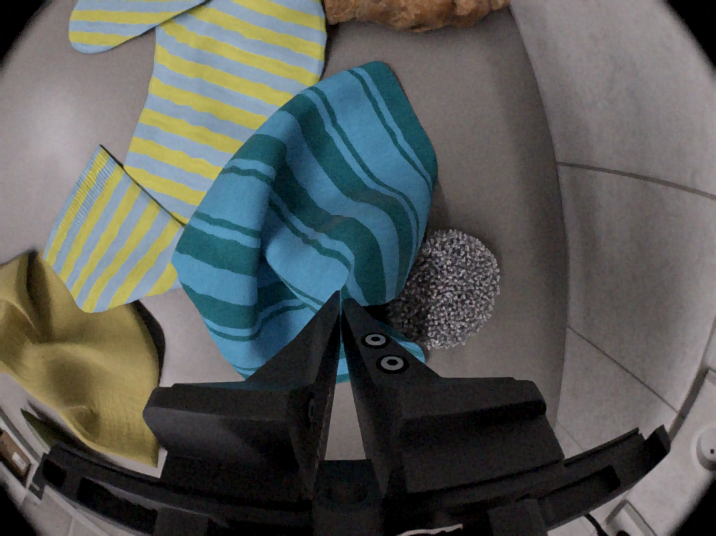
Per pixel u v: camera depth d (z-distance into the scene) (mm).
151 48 125
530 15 141
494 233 209
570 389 271
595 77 125
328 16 126
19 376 113
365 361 79
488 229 207
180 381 198
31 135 116
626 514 157
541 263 226
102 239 152
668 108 85
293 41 136
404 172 172
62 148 129
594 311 211
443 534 55
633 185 135
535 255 223
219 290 141
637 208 138
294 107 138
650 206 127
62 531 1031
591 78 128
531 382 52
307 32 133
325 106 149
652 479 138
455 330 207
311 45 140
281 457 51
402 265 143
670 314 128
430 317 193
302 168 167
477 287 193
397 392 52
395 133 172
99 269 152
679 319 120
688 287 109
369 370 76
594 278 201
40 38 87
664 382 137
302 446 61
